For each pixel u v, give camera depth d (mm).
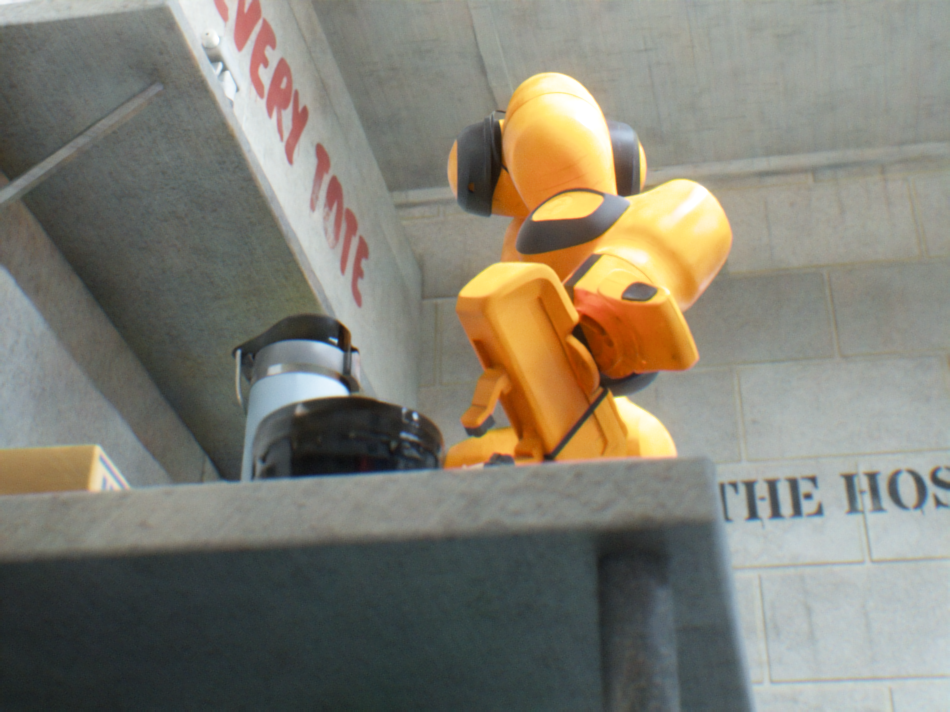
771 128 3416
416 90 3349
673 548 856
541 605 927
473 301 1209
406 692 1057
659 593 849
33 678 1057
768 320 3288
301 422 971
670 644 836
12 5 1384
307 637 980
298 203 2587
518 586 905
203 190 1562
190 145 1504
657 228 1329
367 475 886
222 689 1063
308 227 2632
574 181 1582
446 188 3617
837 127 3406
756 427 3152
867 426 3107
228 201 1575
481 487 867
